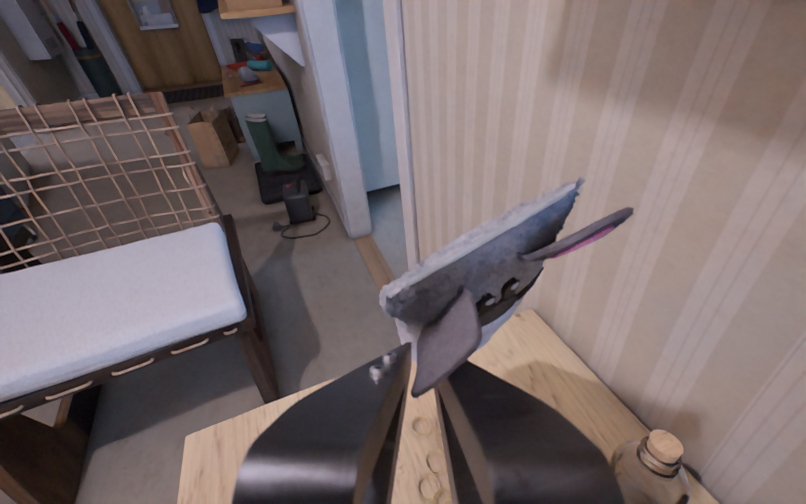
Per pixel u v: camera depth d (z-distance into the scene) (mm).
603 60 291
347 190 1818
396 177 2175
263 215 2245
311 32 1441
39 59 3704
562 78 331
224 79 2930
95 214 2398
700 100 239
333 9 1436
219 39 4562
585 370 398
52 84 3921
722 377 277
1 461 943
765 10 204
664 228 281
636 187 292
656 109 264
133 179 2762
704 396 294
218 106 4047
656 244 290
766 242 229
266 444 69
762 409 260
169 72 4695
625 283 327
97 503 1108
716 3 222
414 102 651
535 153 387
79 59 4127
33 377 868
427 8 523
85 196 2598
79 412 1248
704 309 272
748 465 281
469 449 79
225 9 1601
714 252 255
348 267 1793
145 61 4581
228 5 1552
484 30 416
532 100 371
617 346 358
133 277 1064
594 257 350
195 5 4466
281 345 1459
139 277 1062
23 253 1254
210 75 4828
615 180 307
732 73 222
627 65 275
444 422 113
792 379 239
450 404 99
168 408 1304
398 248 1877
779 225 221
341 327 1500
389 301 106
